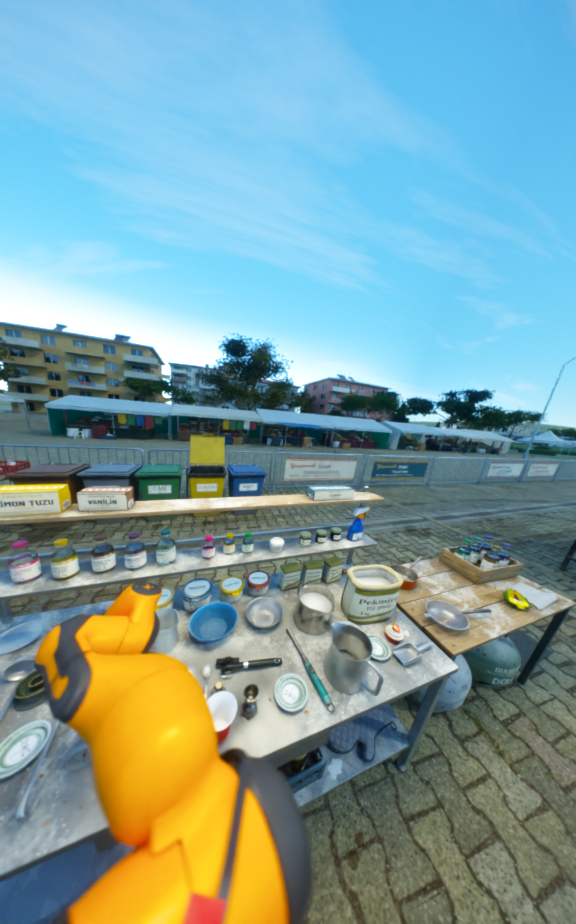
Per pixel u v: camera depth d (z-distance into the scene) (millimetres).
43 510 678
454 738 1078
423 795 901
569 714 1209
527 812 878
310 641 843
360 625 928
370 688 670
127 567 799
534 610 1104
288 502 949
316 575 1119
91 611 901
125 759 208
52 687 314
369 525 3440
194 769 212
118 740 225
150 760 204
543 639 1258
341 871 735
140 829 184
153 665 310
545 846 807
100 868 617
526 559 2776
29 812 440
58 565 717
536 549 3058
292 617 943
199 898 160
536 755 1041
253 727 594
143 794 191
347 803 868
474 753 1032
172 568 838
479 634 946
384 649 825
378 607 909
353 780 926
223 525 3082
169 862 173
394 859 761
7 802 455
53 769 501
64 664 323
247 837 190
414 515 3994
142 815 186
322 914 667
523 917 684
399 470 5744
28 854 404
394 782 930
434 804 881
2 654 723
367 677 735
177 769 205
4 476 2493
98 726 253
